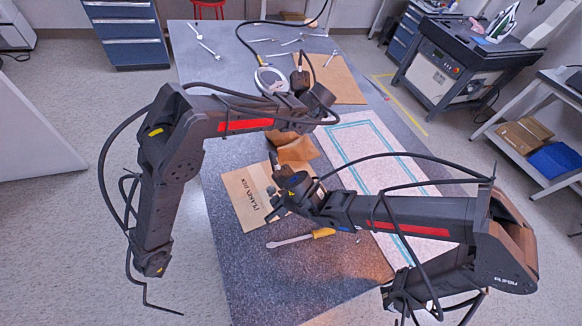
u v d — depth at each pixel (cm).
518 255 26.7
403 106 284.6
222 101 32.9
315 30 145.6
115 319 122.2
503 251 26.3
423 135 258.0
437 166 92.3
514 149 239.1
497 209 32.2
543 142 252.4
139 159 33.9
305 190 46.4
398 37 326.2
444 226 30.8
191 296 133.9
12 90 112.7
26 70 213.5
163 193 35.5
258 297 55.3
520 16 255.5
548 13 236.2
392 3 364.3
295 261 61.6
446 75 246.3
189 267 142.4
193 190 172.5
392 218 35.2
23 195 150.2
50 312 119.5
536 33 219.0
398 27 322.7
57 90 206.0
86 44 250.0
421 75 272.2
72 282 128.2
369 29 386.6
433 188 84.6
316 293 58.0
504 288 29.8
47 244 136.7
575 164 211.7
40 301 121.3
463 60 219.5
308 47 131.2
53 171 158.4
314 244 65.2
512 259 26.3
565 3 202.1
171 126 34.0
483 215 27.6
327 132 92.3
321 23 346.6
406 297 48.1
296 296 56.8
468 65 216.6
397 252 67.6
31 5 221.5
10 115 121.2
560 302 170.5
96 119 194.9
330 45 137.2
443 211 31.5
